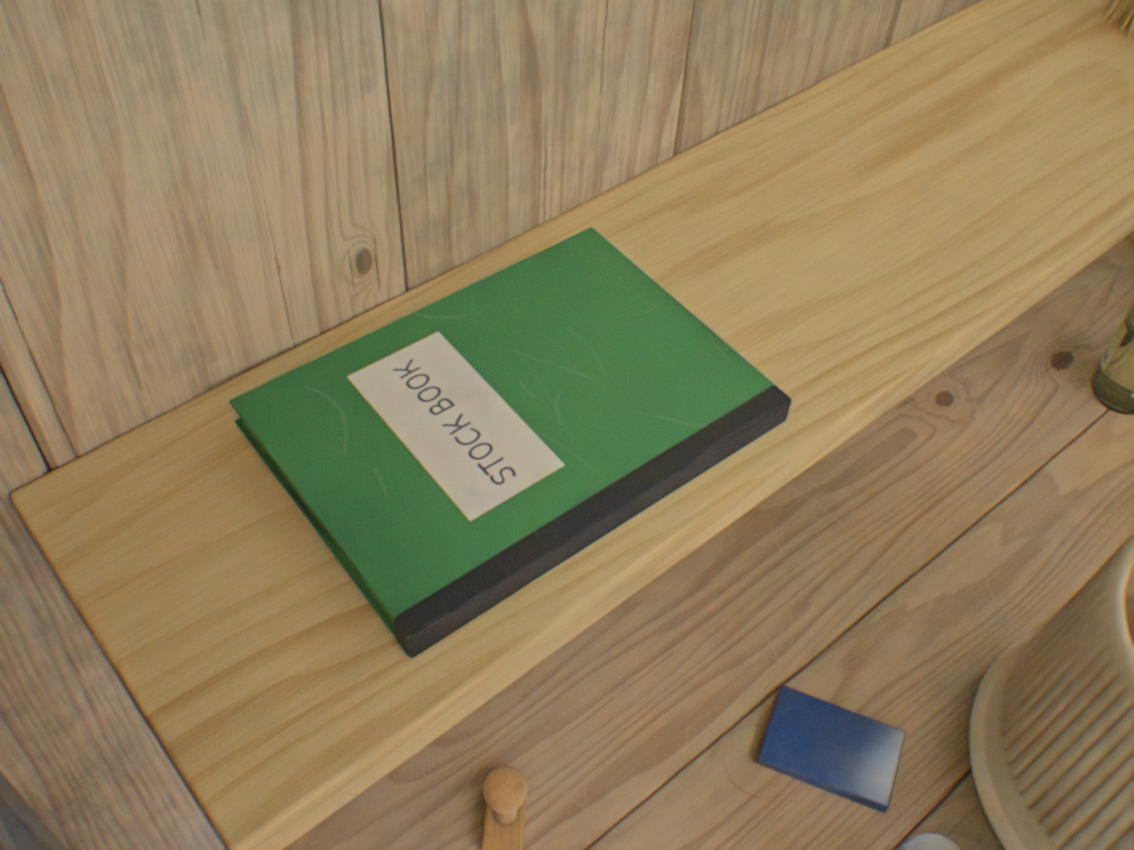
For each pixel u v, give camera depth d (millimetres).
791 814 886
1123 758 720
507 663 454
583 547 483
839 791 889
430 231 573
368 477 487
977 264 618
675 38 608
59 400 484
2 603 534
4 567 521
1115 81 745
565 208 635
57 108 403
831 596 1018
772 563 1039
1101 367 1171
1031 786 810
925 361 570
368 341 540
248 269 509
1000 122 707
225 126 455
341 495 480
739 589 1019
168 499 495
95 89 408
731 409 520
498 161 574
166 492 498
